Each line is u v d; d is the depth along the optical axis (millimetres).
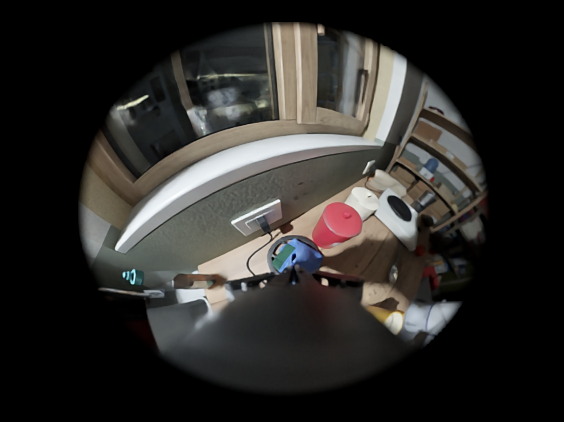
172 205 89
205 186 107
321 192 310
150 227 76
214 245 209
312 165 190
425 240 194
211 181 108
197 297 183
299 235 302
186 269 209
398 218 240
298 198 260
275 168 154
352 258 237
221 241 214
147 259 88
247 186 148
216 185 116
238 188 141
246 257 262
